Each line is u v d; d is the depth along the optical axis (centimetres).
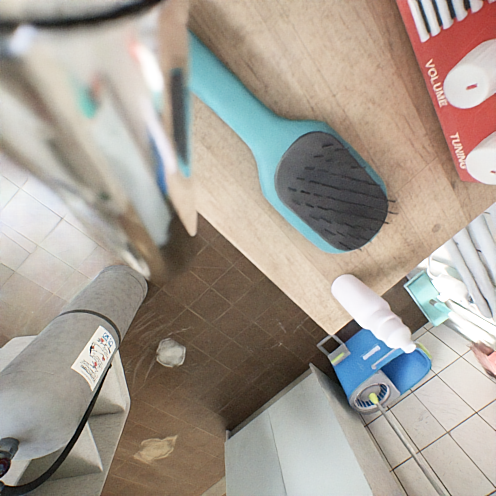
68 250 93.3
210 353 124.3
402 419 121.1
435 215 19.8
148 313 109.5
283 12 13.2
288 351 133.2
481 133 14.6
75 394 51.6
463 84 11.8
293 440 114.3
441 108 15.6
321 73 14.6
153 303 108.0
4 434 44.4
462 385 114.0
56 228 89.7
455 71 11.7
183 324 114.9
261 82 14.2
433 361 128.5
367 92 15.4
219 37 13.1
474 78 11.2
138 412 130.8
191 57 11.9
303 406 122.3
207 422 143.3
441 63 13.7
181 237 5.3
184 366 124.5
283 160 14.3
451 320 121.8
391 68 15.1
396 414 124.1
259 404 145.3
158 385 126.3
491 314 62.5
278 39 13.6
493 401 103.7
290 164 14.4
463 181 19.1
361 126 16.1
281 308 121.6
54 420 47.1
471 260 48.8
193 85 12.6
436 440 107.8
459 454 100.2
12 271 92.6
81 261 95.7
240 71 13.8
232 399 139.7
